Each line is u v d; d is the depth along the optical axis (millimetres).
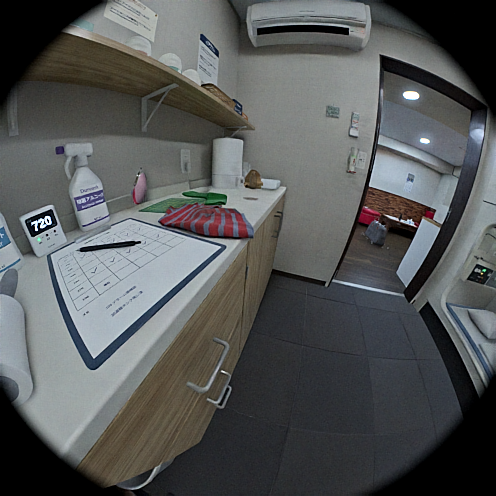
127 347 91
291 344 856
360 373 621
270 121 898
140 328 109
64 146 165
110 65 141
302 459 286
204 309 200
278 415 488
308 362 739
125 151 375
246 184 839
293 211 1158
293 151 951
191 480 198
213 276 193
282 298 1218
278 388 615
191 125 614
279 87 750
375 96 549
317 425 420
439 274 778
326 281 1327
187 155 657
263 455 321
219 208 430
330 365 704
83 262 169
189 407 199
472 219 467
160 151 511
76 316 96
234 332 432
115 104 271
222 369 395
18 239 139
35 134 120
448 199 1892
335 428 387
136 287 147
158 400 114
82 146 203
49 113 127
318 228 1144
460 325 450
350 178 888
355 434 332
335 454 274
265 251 666
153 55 272
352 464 207
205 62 488
